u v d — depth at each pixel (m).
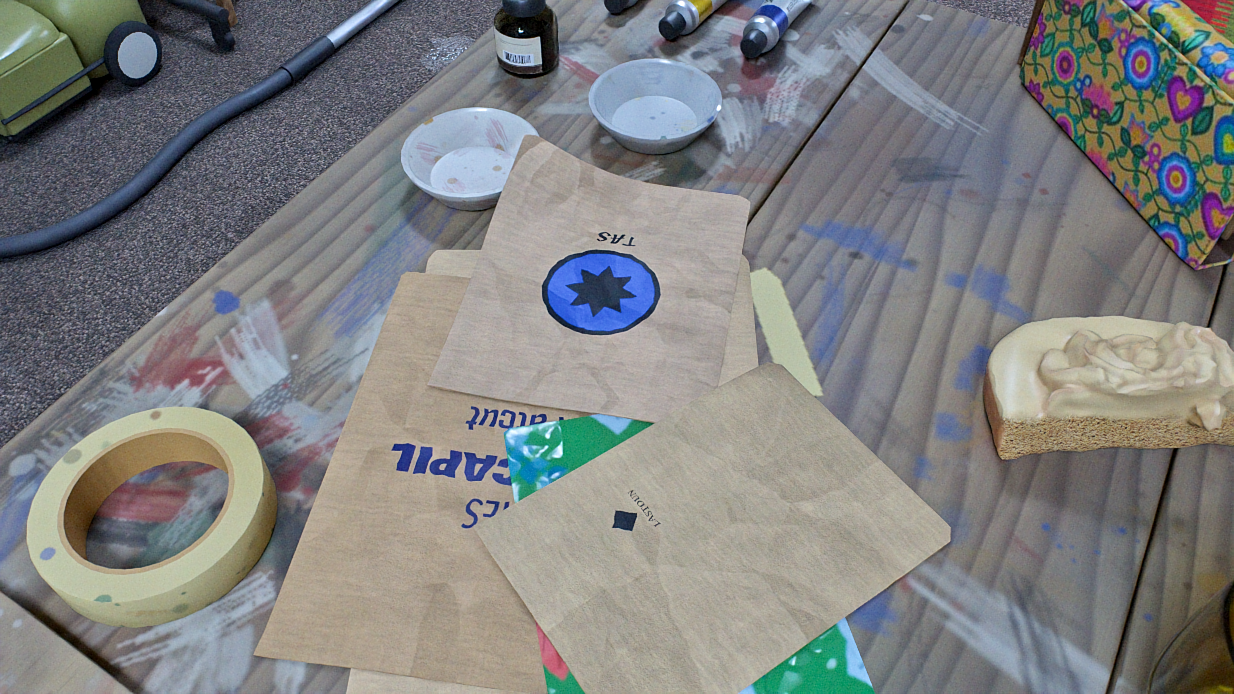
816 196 0.608
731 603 0.435
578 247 0.576
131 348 0.535
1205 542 0.456
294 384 0.518
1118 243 0.580
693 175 0.621
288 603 0.439
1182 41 0.541
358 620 0.432
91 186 1.757
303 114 1.884
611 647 0.421
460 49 2.015
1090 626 0.431
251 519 0.440
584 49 0.708
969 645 0.426
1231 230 0.551
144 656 0.426
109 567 0.452
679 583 0.441
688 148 0.637
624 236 0.584
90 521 0.467
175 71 1.974
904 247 0.579
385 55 2.003
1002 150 0.634
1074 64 0.619
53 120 1.877
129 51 1.884
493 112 0.624
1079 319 0.502
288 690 0.416
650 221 0.593
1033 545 0.456
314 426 0.501
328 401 0.511
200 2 1.958
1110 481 0.477
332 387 0.517
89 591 0.418
